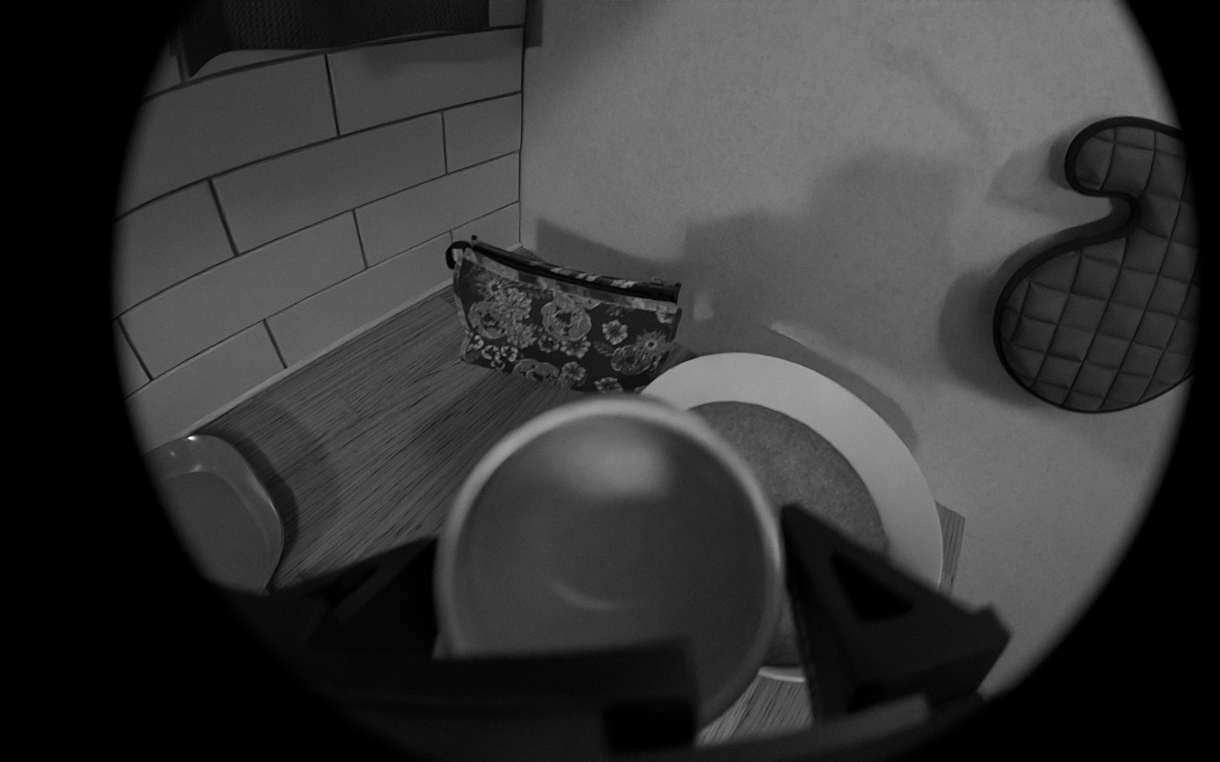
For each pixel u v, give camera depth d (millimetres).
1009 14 255
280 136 317
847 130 342
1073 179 248
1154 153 210
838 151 353
